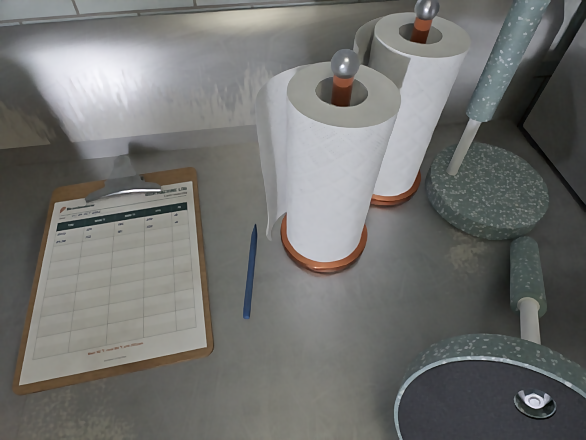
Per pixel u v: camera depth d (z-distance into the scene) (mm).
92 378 427
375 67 454
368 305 491
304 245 500
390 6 549
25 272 514
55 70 523
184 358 443
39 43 501
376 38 436
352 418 409
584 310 489
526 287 406
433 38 457
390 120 345
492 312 486
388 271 522
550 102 635
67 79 536
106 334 459
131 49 518
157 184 602
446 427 331
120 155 612
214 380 432
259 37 535
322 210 430
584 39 557
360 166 377
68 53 508
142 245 539
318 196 414
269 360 447
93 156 650
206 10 522
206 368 440
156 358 443
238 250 541
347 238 481
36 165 641
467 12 564
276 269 523
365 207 452
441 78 430
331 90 394
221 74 569
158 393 423
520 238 521
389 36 435
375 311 486
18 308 482
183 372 437
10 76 519
